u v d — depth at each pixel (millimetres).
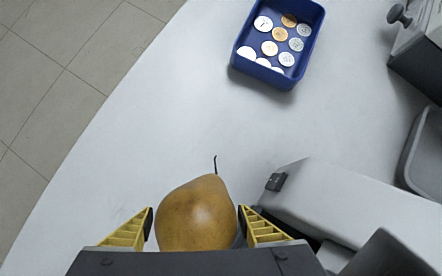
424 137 361
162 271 120
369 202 194
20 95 1039
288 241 161
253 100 344
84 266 118
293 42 363
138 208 301
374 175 343
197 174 317
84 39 1124
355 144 349
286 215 230
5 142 991
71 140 1031
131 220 190
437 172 353
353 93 364
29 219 281
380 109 365
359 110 360
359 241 184
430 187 346
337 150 344
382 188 195
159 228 199
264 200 288
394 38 396
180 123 327
